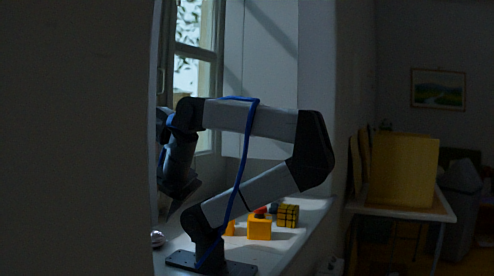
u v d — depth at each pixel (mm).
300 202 1155
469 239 2119
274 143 1160
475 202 2037
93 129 228
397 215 1393
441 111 3809
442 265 2060
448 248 2104
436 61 3760
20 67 162
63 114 200
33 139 178
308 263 983
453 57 3635
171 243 761
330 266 1008
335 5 1151
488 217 2504
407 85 3995
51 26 179
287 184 530
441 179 2197
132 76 262
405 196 1473
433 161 1394
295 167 508
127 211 268
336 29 1164
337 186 1366
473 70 3517
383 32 4052
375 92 4133
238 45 1155
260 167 1308
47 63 181
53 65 186
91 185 229
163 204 977
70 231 209
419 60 3872
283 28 1103
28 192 175
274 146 1161
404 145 1456
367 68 2620
